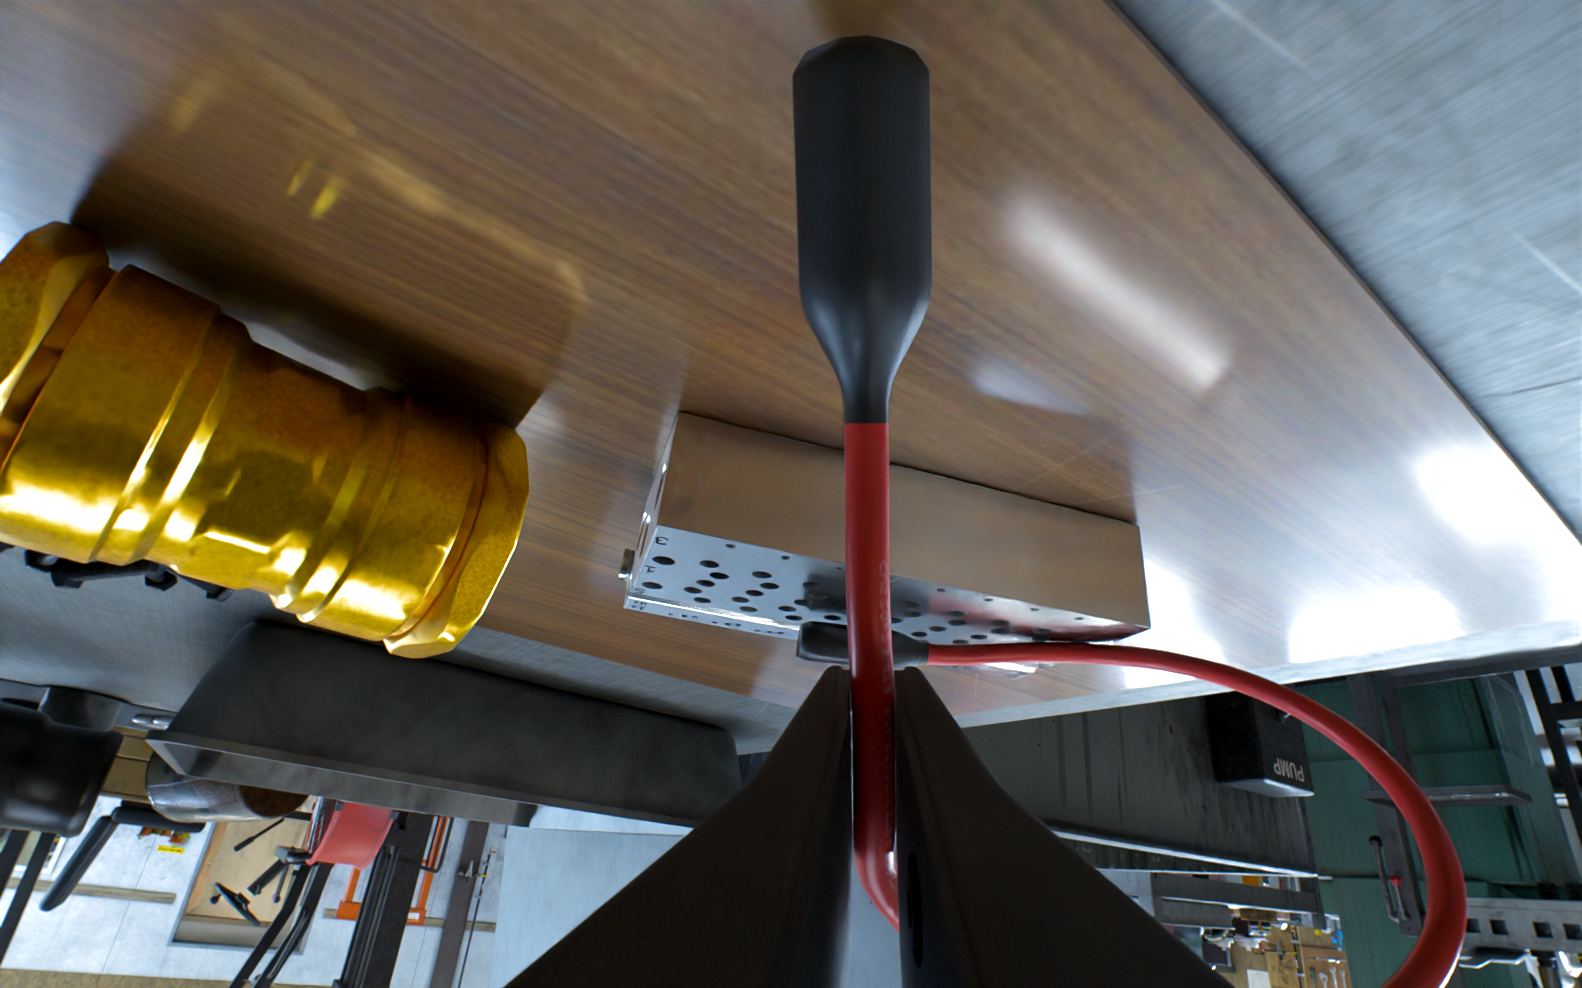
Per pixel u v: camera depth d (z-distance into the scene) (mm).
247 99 91
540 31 80
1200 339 113
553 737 385
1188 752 705
